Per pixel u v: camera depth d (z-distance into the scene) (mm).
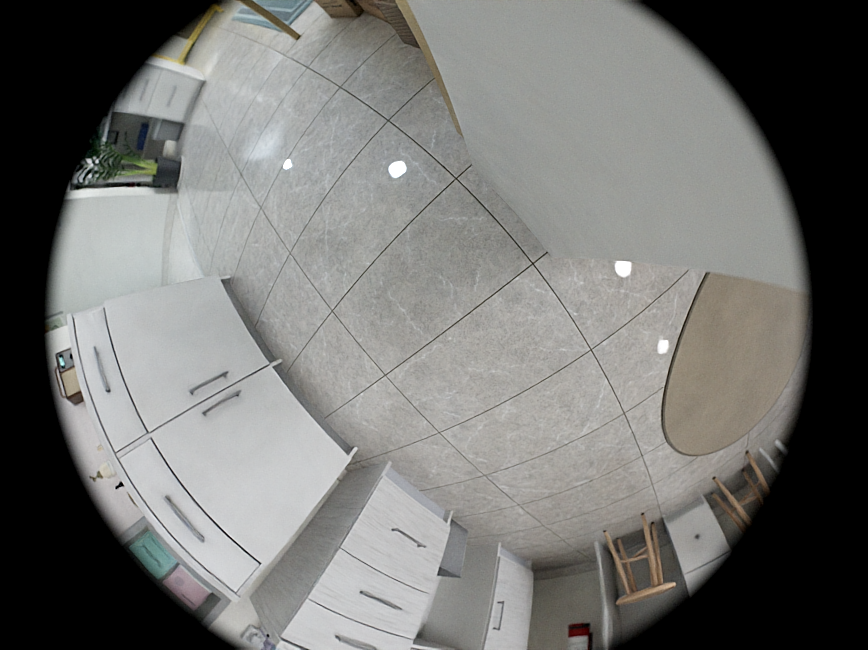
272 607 249
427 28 96
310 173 630
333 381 865
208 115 716
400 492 815
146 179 848
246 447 585
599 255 234
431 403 741
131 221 758
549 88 89
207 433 499
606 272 465
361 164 573
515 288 554
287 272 781
